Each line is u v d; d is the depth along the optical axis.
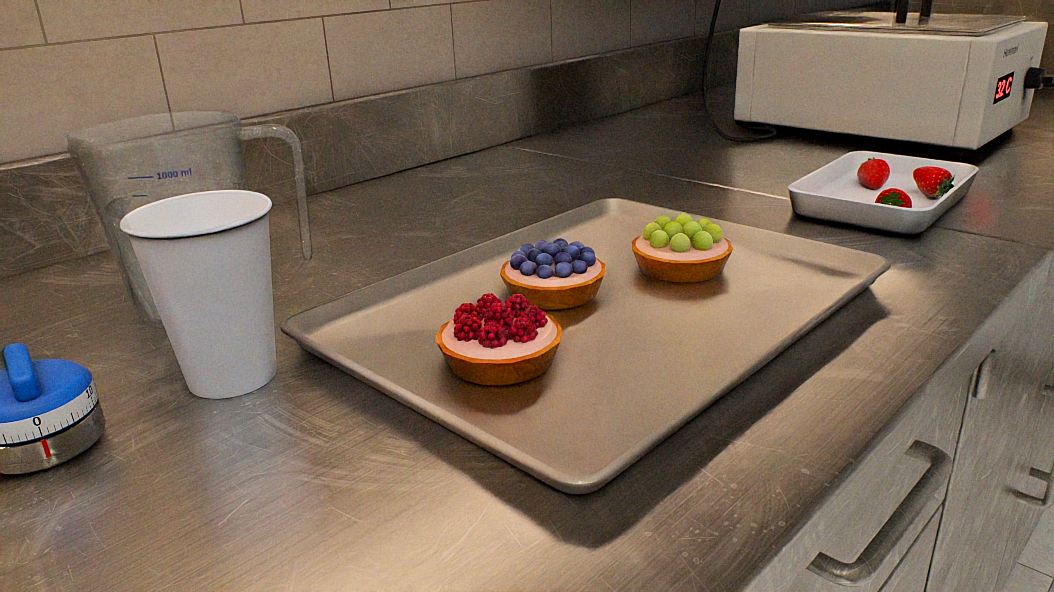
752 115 1.169
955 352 0.537
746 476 0.421
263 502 0.417
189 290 0.477
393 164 1.028
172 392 0.528
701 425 0.468
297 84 0.925
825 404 0.483
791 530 0.382
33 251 0.748
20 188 0.727
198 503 0.419
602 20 1.284
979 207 0.814
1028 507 1.313
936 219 0.767
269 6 0.876
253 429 0.483
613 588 0.352
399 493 0.420
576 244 0.650
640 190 0.917
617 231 0.780
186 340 0.497
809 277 0.656
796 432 0.457
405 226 0.830
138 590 0.362
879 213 0.745
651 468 0.431
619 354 0.546
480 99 1.108
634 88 1.356
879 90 1.032
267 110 0.906
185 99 0.836
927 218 0.732
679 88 1.453
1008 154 1.001
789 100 1.122
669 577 0.357
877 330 0.570
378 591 0.356
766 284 0.647
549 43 1.209
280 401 0.512
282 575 0.367
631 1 1.325
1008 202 0.825
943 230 0.755
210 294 0.481
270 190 0.911
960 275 0.655
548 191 0.928
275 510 0.411
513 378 0.509
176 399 0.520
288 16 0.895
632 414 0.476
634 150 1.096
